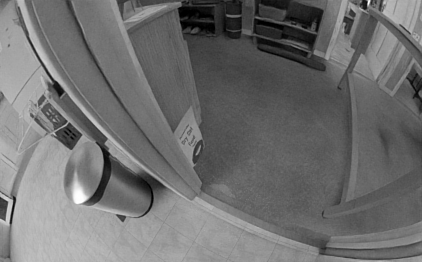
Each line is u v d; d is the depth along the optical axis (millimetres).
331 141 975
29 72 690
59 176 885
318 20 1251
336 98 1203
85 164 430
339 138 983
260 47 1571
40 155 1002
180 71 691
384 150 876
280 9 1358
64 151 1027
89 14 109
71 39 111
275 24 1527
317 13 1193
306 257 598
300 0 1027
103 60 163
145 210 761
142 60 473
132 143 293
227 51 1632
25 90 705
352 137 733
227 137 1041
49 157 990
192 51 1677
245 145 1003
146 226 742
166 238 709
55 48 95
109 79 185
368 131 993
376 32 1274
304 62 1437
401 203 590
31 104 430
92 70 162
